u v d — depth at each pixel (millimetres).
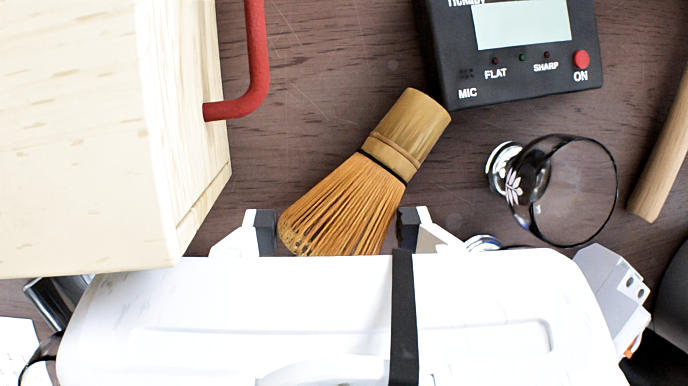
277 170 230
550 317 130
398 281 141
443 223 251
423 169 240
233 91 216
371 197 195
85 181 96
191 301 140
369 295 143
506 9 194
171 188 108
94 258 101
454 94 204
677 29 237
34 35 85
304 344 128
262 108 221
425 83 227
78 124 92
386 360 107
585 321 127
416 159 202
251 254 194
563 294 139
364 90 225
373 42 218
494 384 110
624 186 263
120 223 100
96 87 91
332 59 218
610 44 234
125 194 98
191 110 138
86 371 103
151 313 134
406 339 112
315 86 221
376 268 154
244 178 229
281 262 158
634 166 260
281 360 123
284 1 207
